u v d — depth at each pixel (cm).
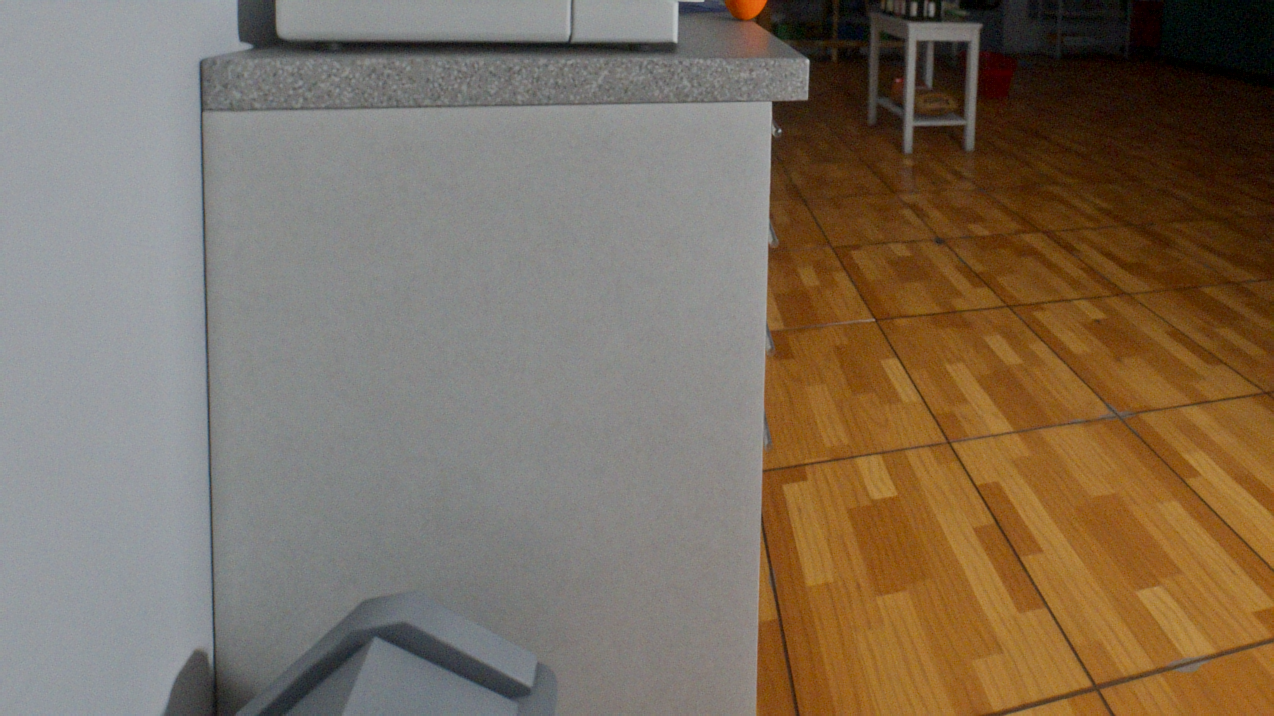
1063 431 134.8
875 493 117.3
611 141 57.6
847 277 197.6
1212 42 628.3
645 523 60.5
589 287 57.9
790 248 216.3
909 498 116.4
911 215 248.6
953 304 184.0
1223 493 120.1
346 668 46.1
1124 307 185.7
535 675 52.0
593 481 59.1
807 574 101.3
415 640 48.3
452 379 55.7
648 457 60.1
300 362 52.8
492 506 57.1
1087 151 346.3
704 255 60.2
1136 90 532.7
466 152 54.8
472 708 47.6
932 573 102.2
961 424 135.8
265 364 52.2
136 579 44.7
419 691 46.3
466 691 48.3
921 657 89.7
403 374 54.7
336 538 54.3
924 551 106.0
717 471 61.8
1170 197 279.0
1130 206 266.5
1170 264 214.4
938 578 101.4
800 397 142.4
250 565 52.9
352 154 52.8
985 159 325.0
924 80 391.6
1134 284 199.7
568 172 56.8
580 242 57.5
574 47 63.3
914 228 236.4
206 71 50.0
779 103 436.5
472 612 57.3
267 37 58.7
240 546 52.6
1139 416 140.2
